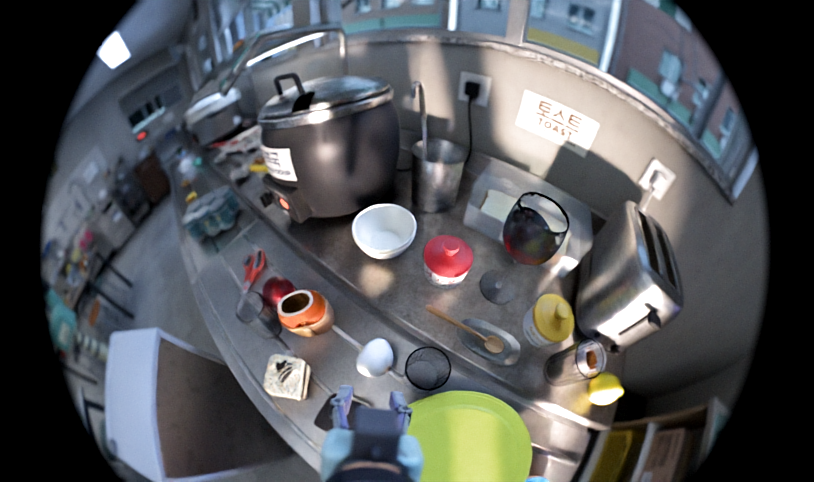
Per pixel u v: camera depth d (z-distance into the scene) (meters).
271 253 0.517
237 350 0.352
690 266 0.272
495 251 0.462
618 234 0.287
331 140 0.340
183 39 1.032
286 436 0.261
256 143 0.906
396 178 0.624
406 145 0.731
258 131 1.015
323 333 0.398
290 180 0.389
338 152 0.358
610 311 0.252
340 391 0.165
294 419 0.285
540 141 0.472
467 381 0.344
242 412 0.572
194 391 0.382
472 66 0.432
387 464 0.068
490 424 0.225
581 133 0.377
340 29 0.441
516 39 0.338
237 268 0.484
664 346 0.442
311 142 0.333
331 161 0.366
